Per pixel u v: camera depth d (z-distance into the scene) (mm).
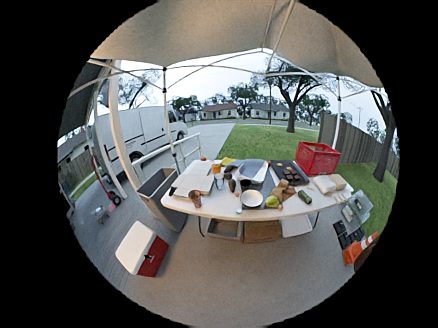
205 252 757
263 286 326
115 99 408
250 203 596
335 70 294
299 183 686
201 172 921
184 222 1121
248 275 485
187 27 221
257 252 731
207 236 958
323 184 547
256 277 448
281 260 566
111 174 1005
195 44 441
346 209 637
